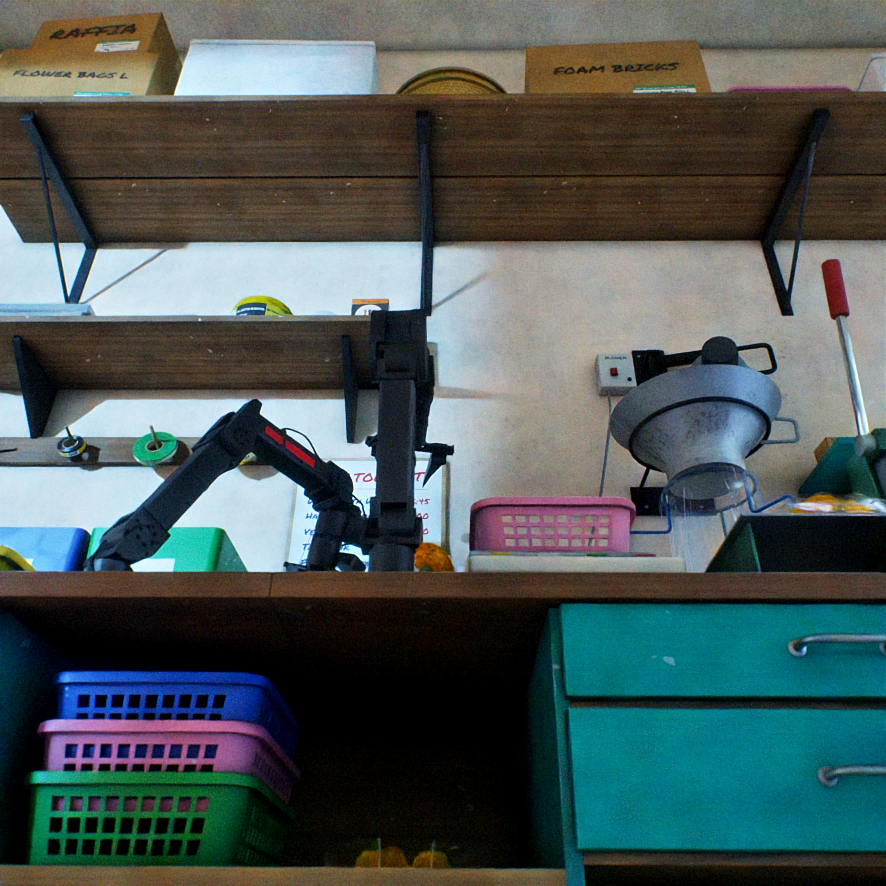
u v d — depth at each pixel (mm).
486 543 1171
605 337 2028
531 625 984
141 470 1827
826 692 858
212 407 1922
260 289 2133
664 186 2060
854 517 975
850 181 2042
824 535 1016
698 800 801
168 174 2039
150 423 1898
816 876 882
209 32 2687
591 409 1906
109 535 1137
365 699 1269
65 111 1889
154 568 1371
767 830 786
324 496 1517
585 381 1952
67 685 963
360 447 1855
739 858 789
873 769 779
